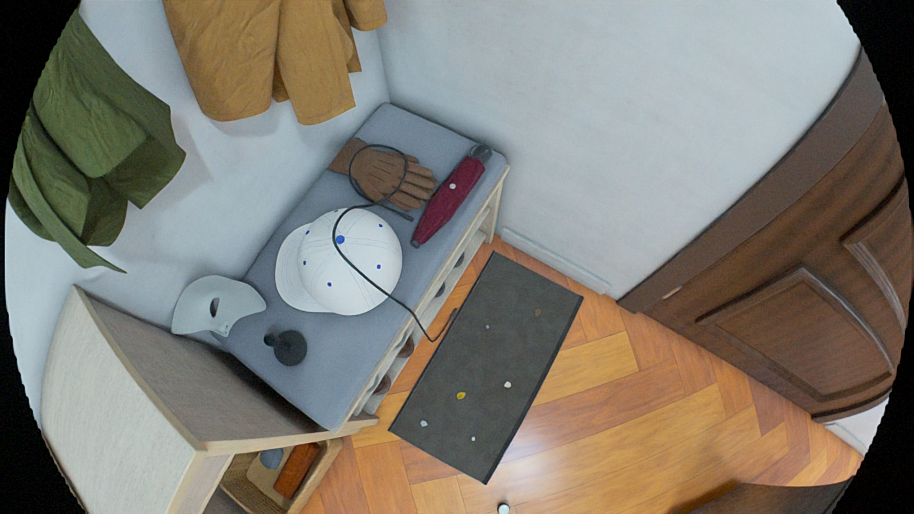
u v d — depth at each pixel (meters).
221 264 0.689
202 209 0.582
